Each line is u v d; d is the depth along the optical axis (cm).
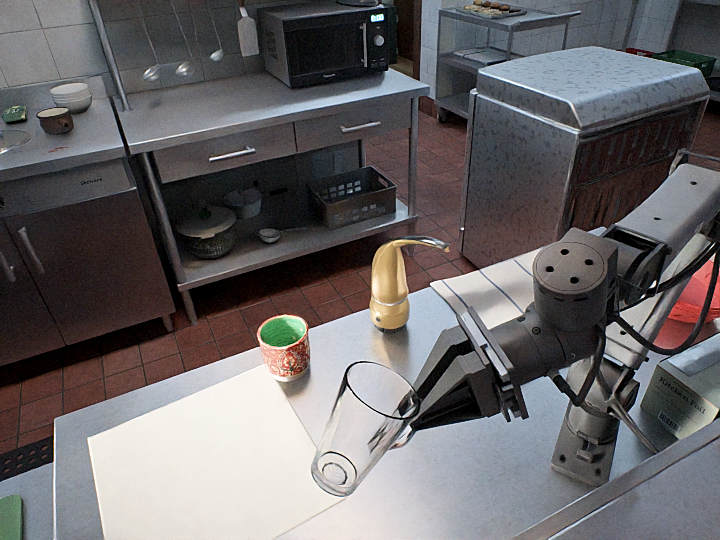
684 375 73.4
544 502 68.9
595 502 49.7
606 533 47.1
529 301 102.5
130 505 71.2
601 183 206.0
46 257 192.4
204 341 232.4
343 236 253.1
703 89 206.8
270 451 77.3
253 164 284.0
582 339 48.2
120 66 232.2
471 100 228.5
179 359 223.7
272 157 213.9
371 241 295.0
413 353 92.7
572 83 200.6
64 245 193.1
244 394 86.6
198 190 277.6
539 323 49.1
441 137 419.4
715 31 447.1
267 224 266.1
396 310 93.6
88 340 236.6
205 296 259.7
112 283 209.1
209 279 231.0
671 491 50.0
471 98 228.1
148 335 237.4
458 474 72.8
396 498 70.3
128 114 212.4
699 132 403.8
